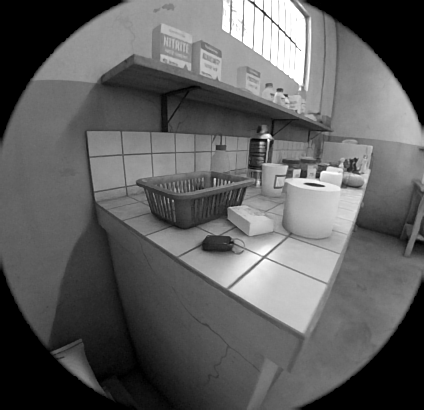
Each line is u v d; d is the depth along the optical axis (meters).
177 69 0.430
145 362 0.697
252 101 0.709
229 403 0.343
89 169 0.519
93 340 0.630
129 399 0.595
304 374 0.803
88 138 0.489
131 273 0.517
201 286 0.271
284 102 0.984
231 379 0.313
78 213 0.522
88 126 0.489
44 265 0.475
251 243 0.349
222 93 0.606
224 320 0.253
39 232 0.453
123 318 0.715
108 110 0.517
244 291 0.235
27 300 0.444
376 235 2.247
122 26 0.469
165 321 0.439
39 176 0.429
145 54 0.547
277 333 0.196
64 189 0.481
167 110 0.650
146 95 0.588
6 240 0.390
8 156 0.362
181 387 0.502
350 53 2.065
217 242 0.315
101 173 0.538
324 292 0.232
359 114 2.212
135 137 0.588
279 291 0.236
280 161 1.445
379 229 2.329
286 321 0.192
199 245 0.337
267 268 0.280
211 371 0.353
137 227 0.396
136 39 0.512
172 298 0.384
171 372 0.518
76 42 0.398
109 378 0.668
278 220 0.457
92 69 0.454
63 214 0.492
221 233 0.383
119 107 0.537
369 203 2.359
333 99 2.371
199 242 0.347
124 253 0.518
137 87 0.534
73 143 0.472
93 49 0.438
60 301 0.523
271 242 0.355
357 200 0.650
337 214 0.507
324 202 0.347
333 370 0.799
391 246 1.973
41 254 0.465
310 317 0.196
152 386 0.746
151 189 0.383
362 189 0.833
